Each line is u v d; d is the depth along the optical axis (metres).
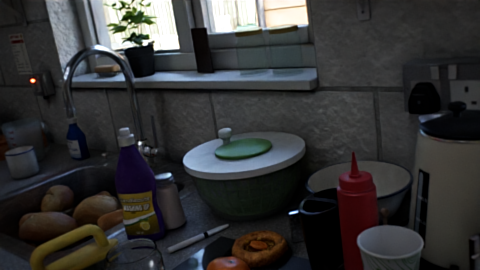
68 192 1.369
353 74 1.008
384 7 0.927
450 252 0.689
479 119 0.681
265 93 1.168
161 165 1.429
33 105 1.916
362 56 0.984
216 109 1.288
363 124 1.028
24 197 1.404
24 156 1.500
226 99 1.254
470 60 0.828
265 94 1.169
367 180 0.677
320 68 1.053
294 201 1.066
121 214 1.148
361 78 1.000
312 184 0.965
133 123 1.537
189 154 1.077
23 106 1.971
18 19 1.794
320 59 1.047
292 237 0.892
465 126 0.666
